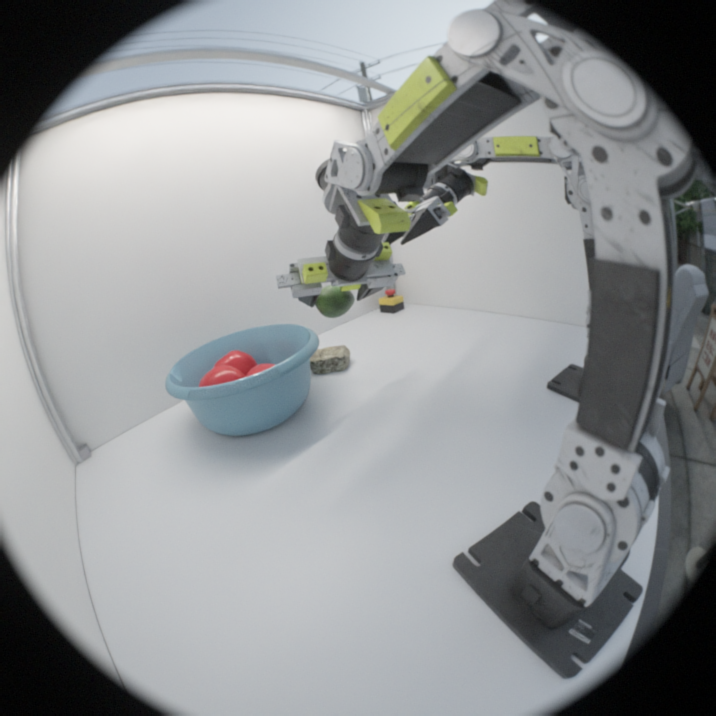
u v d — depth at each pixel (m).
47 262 0.343
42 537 0.148
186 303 0.649
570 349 0.636
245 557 0.286
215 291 0.702
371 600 0.230
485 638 0.164
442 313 1.023
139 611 0.183
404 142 0.180
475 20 0.060
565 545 0.134
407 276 1.150
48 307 0.372
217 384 0.452
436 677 0.137
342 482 0.393
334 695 0.129
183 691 0.098
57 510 0.239
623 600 0.120
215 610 0.214
